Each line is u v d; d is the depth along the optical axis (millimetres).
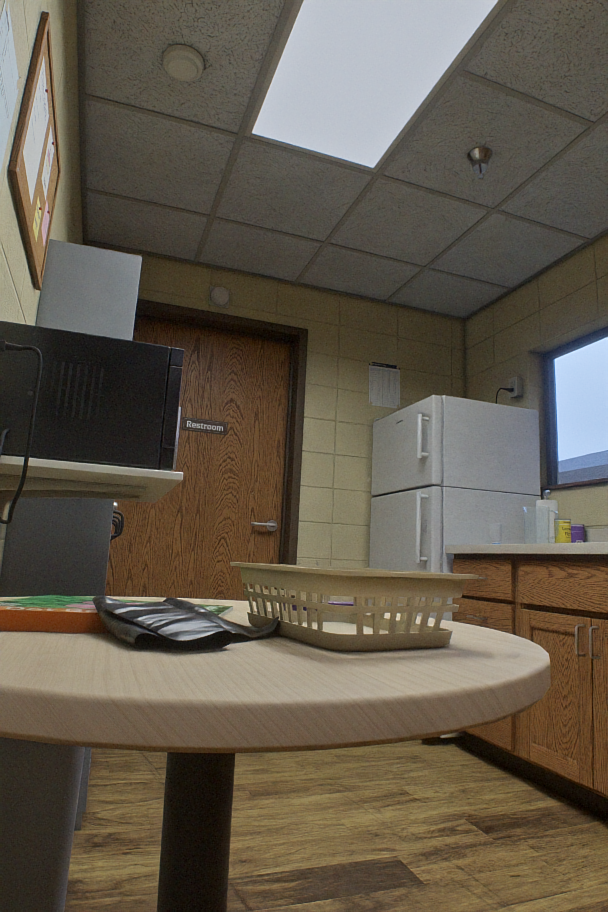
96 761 2153
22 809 1092
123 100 2085
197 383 3300
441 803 1928
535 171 2358
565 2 1605
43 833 1099
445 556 2722
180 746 296
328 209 2719
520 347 3296
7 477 1237
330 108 2086
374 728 325
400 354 3654
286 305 3439
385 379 3586
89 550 1731
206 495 3216
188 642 461
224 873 589
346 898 1338
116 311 1872
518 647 562
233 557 3212
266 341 3485
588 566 1913
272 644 514
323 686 352
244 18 1729
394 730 330
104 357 1223
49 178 1606
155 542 3083
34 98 1234
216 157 2387
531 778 2159
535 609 2155
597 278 2786
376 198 2614
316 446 3360
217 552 3186
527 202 2569
